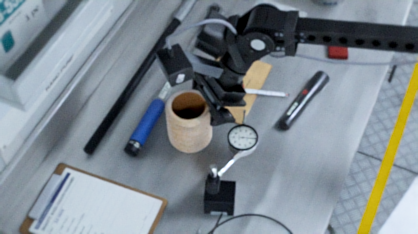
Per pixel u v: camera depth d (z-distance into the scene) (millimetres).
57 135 1246
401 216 1345
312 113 1296
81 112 1301
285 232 1135
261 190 1188
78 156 1235
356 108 1304
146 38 1426
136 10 1389
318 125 1278
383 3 1494
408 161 2258
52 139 1232
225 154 1237
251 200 1175
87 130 1273
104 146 1249
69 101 1244
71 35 752
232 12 1475
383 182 2204
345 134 1264
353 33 992
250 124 1280
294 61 1382
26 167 1173
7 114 1069
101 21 1275
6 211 1158
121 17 1354
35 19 765
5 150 1109
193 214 1158
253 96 1318
